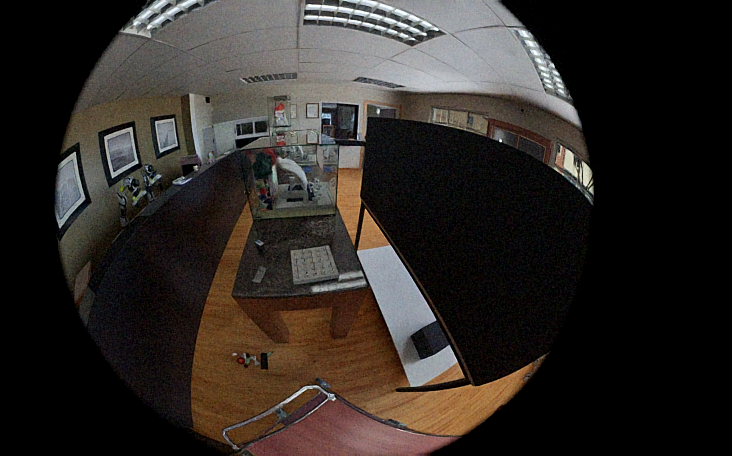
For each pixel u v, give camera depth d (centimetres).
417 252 66.0
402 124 68.2
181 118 234.8
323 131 416.6
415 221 67.6
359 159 469.0
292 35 102.9
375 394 60.6
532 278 13.2
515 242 21.2
